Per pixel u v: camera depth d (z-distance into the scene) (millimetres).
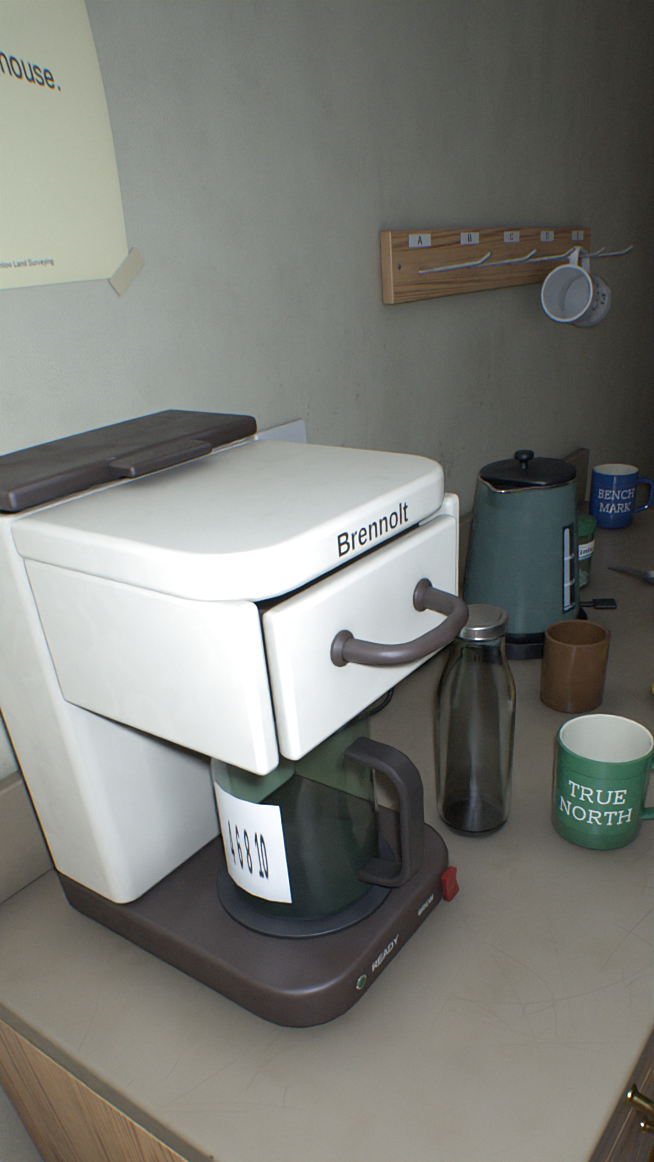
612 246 1434
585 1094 511
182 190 661
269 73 699
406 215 921
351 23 765
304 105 743
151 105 614
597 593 1196
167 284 680
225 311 743
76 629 460
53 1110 681
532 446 1373
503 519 961
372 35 792
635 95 1347
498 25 965
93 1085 562
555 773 709
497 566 990
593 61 1190
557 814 719
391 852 646
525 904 658
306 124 752
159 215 651
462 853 716
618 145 1345
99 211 604
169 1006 590
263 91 699
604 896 662
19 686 534
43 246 576
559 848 715
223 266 725
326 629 421
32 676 517
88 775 548
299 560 393
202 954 573
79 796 561
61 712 521
